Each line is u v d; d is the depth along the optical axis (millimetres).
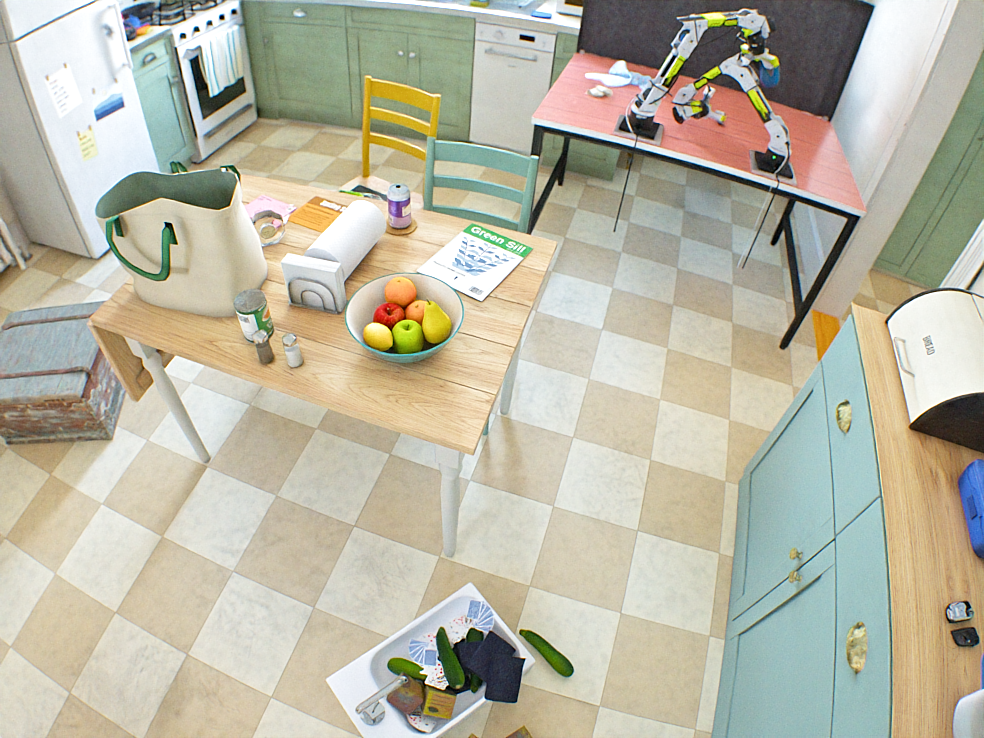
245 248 1280
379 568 1734
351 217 1446
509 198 1829
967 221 2561
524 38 2772
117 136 2422
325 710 1435
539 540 1836
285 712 1417
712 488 2001
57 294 2432
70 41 1933
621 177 3387
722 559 1818
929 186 2532
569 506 1925
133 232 1189
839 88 2343
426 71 3085
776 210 3333
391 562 1751
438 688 1432
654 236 2996
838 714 868
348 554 1755
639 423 2174
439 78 3097
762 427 2198
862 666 858
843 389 1311
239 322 1348
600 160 3173
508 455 2044
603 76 2449
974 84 2067
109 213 1253
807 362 2463
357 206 1480
